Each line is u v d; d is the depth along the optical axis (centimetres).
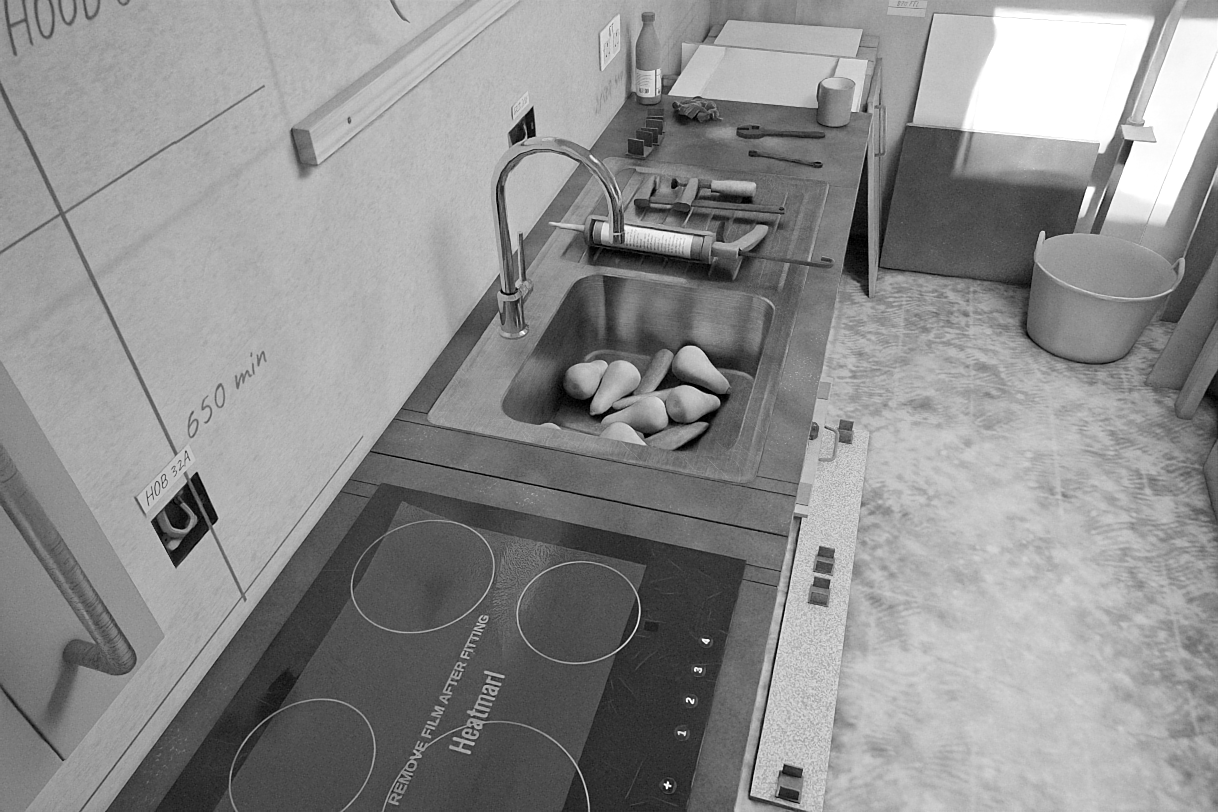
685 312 166.3
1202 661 204.0
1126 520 236.8
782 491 123.1
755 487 123.8
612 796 90.5
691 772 92.3
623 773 92.4
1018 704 197.0
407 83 119.5
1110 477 248.9
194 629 100.5
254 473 106.2
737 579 111.1
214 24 87.7
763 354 146.4
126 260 82.2
